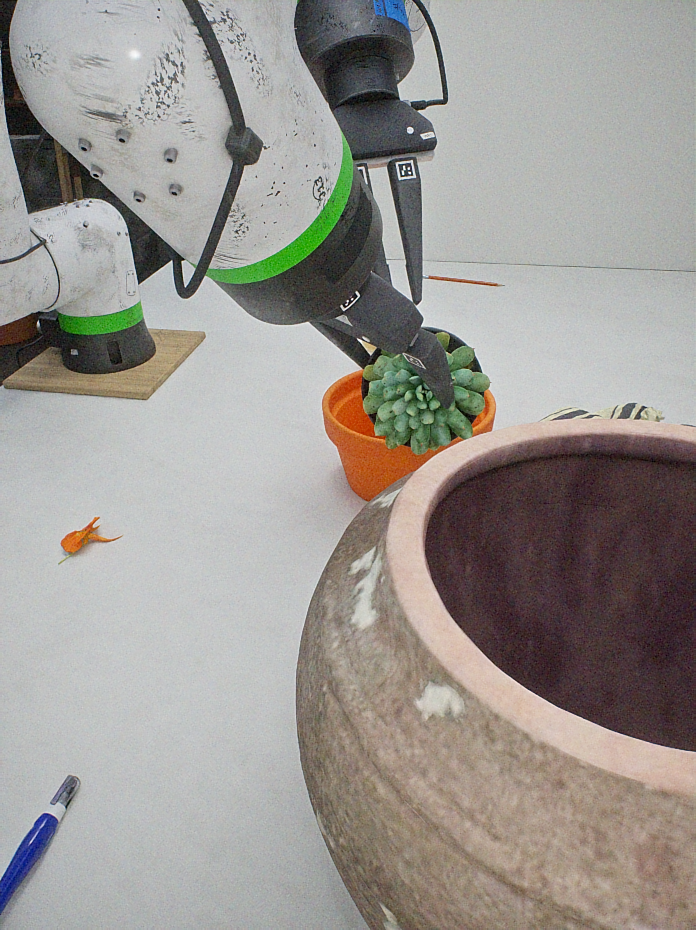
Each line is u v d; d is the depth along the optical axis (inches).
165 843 20.23
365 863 11.92
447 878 10.60
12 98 232.47
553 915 9.80
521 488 20.91
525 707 10.71
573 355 47.87
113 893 19.11
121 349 45.49
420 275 23.80
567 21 54.39
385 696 12.11
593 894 9.66
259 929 18.29
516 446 17.42
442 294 58.52
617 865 9.68
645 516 21.04
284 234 12.91
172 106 9.99
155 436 39.72
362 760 11.91
